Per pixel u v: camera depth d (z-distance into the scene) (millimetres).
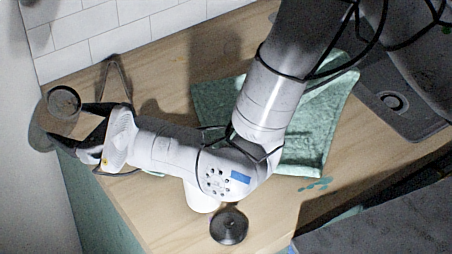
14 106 1405
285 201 1197
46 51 1352
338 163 1262
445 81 707
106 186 1224
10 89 1370
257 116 759
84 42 1395
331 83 1412
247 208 1185
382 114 1349
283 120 766
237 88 1390
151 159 885
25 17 1271
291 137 1296
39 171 1574
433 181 1518
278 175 1239
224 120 1311
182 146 853
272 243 1135
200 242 1134
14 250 1705
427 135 1311
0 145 1451
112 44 1443
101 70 1437
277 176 1237
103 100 1372
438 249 1081
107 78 1419
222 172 798
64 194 1680
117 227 1293
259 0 1624
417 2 704
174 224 1159
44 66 1374
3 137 1442
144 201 1193
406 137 1306
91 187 1357
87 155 927
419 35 697
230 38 1519
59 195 1671
